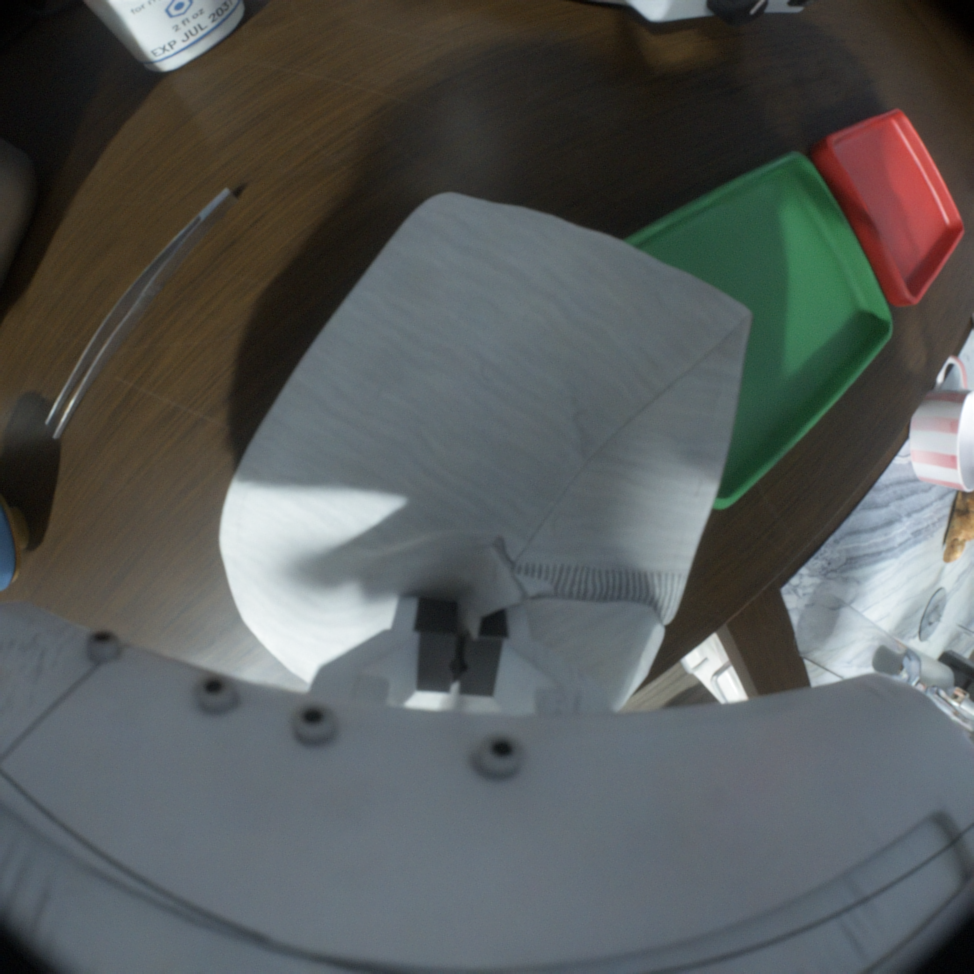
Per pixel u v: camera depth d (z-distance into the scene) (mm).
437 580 101
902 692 52
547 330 104
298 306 111
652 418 107
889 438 133
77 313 103
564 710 67
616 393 106
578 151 110
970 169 117
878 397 130
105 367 107
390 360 113
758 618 275
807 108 110
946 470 228
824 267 118
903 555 283
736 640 276
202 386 112
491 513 118
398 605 97
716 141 111
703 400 102
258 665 126
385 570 97
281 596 110
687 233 113
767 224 114
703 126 110
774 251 116
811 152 110
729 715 55
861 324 122
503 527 117
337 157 105
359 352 112
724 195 103
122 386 109
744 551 133
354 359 112
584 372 107
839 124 111
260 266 108
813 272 118
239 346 111
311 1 91
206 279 107
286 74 97
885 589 286
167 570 119
